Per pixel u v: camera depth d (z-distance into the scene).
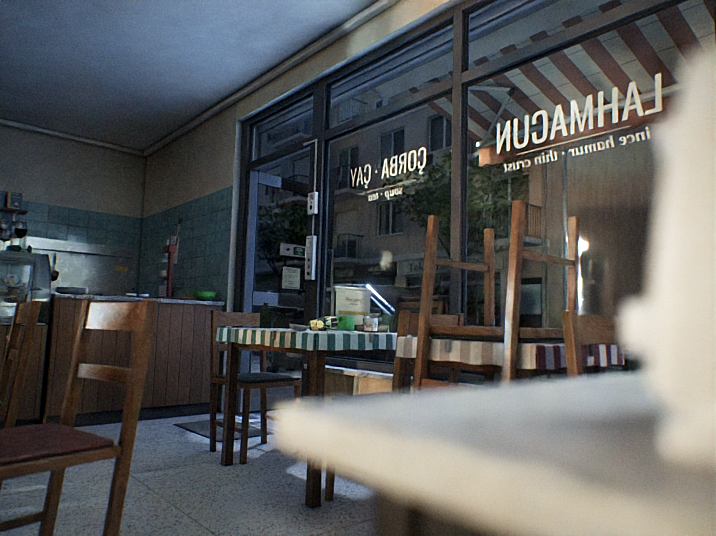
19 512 2.193
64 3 3.499
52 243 5.878
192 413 4.423
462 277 2.838
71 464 1.401
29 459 1.334
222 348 3.404
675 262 0.237
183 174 5.666
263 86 4.500
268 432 3.810
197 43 3.940
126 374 1.615
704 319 0.229
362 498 2.460
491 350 1.748
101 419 3.970
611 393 0.440
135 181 6.500
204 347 4.490
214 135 5.159
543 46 2.562
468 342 1.823
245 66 4.271
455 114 2.944
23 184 5.738
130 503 2.320
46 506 1.697
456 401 0.366
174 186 5.831
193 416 4.378
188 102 5.019
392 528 0.304
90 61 4.278
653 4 2.194
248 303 4.622
